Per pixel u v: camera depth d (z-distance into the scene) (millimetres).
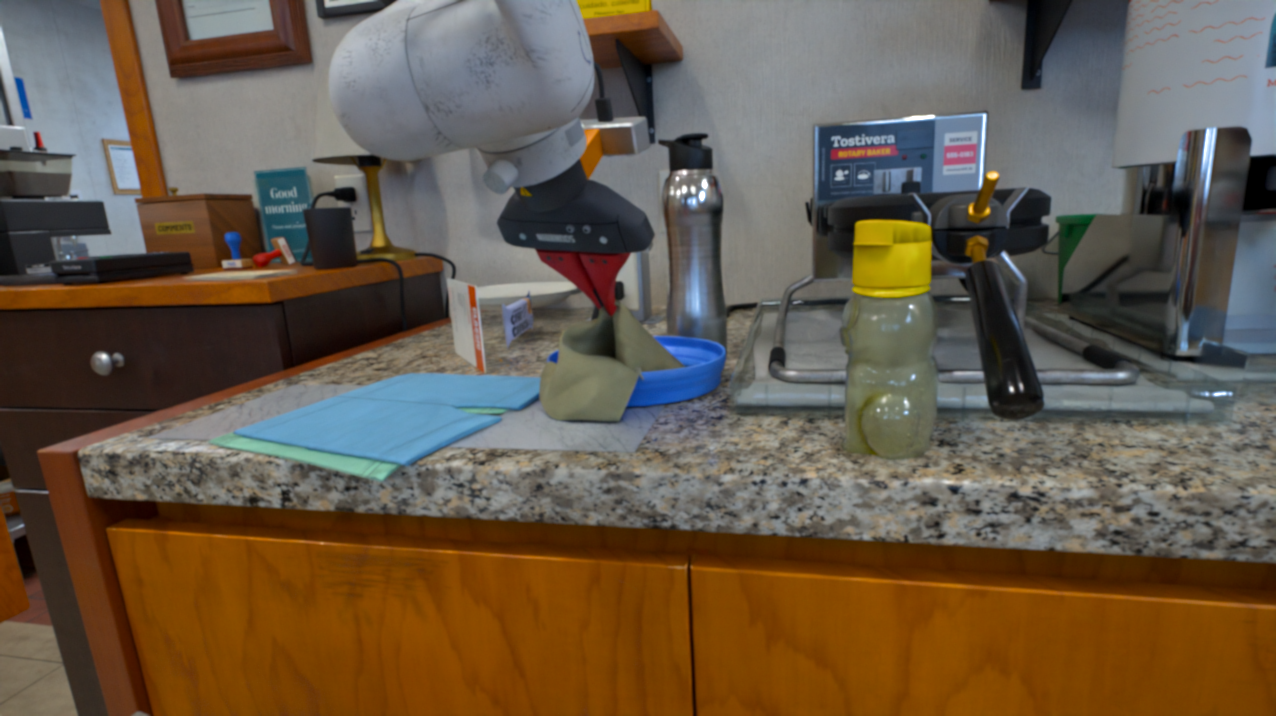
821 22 1065
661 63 1131
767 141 1124
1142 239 668
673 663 481
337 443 513
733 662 470
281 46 1235
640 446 490
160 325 929
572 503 461
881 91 1069
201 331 917
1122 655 410
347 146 1098
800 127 1108
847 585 438
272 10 1232
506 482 469
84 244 4084
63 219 2167
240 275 916
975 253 487
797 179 1127
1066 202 1049
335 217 1031
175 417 635
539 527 536
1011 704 433
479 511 479
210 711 597
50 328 974
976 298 456
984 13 1015
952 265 879
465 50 317
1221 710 405
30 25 3823
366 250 1174
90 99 4149
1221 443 439
